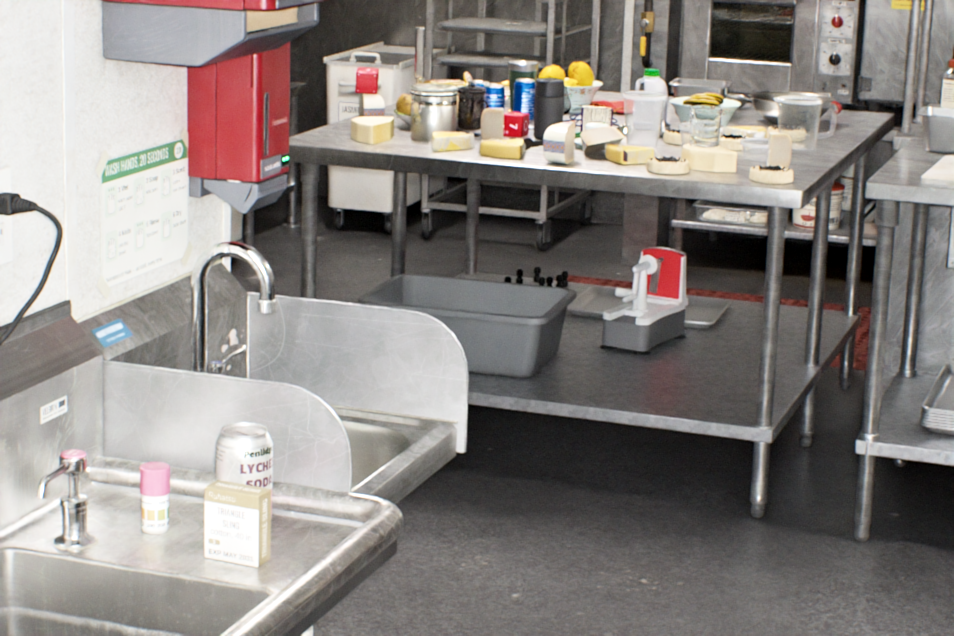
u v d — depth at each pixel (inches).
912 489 216.63
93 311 104.62
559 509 206.73
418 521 201.87
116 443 102.99
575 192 350.12
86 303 103.85
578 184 201.80
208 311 113.05
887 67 300.52
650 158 203.02
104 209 104.35
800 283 311.95
